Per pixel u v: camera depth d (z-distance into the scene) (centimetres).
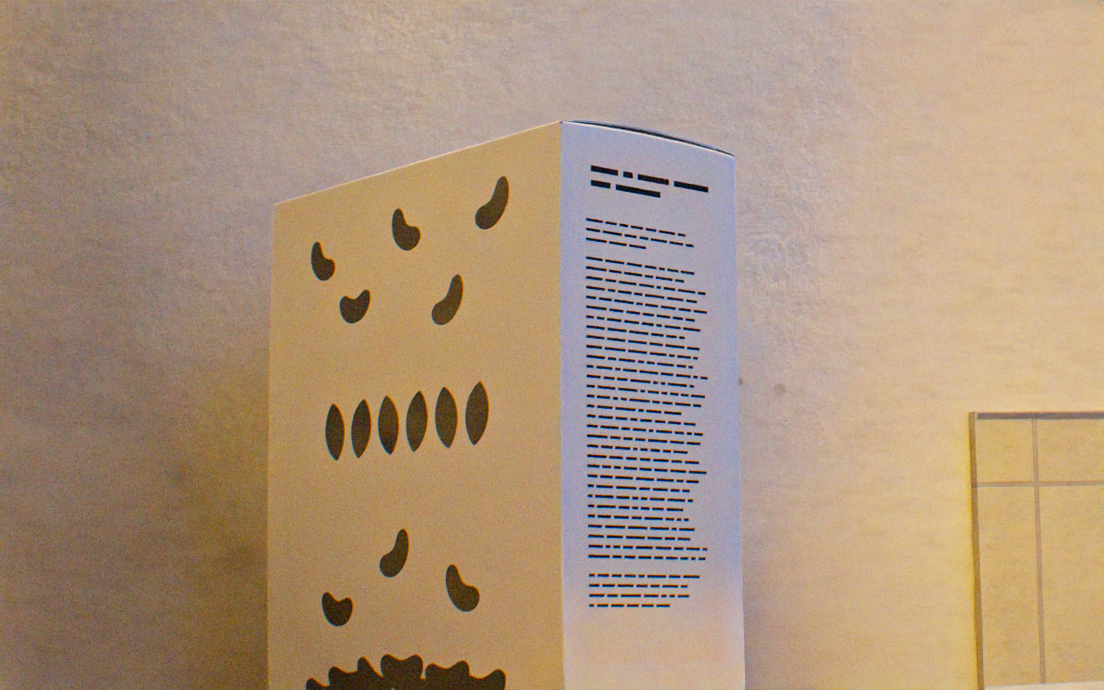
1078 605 97.9
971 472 98.6
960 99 103.3
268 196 91.2
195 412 87.9
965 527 98.0
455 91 95.2
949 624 96.6
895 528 96.9
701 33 99.8
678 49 99.2
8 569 83.5
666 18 99.4
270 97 92.3
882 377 98.5
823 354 97.9
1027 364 101.1
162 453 87.0
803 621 94.4
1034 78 104.9
